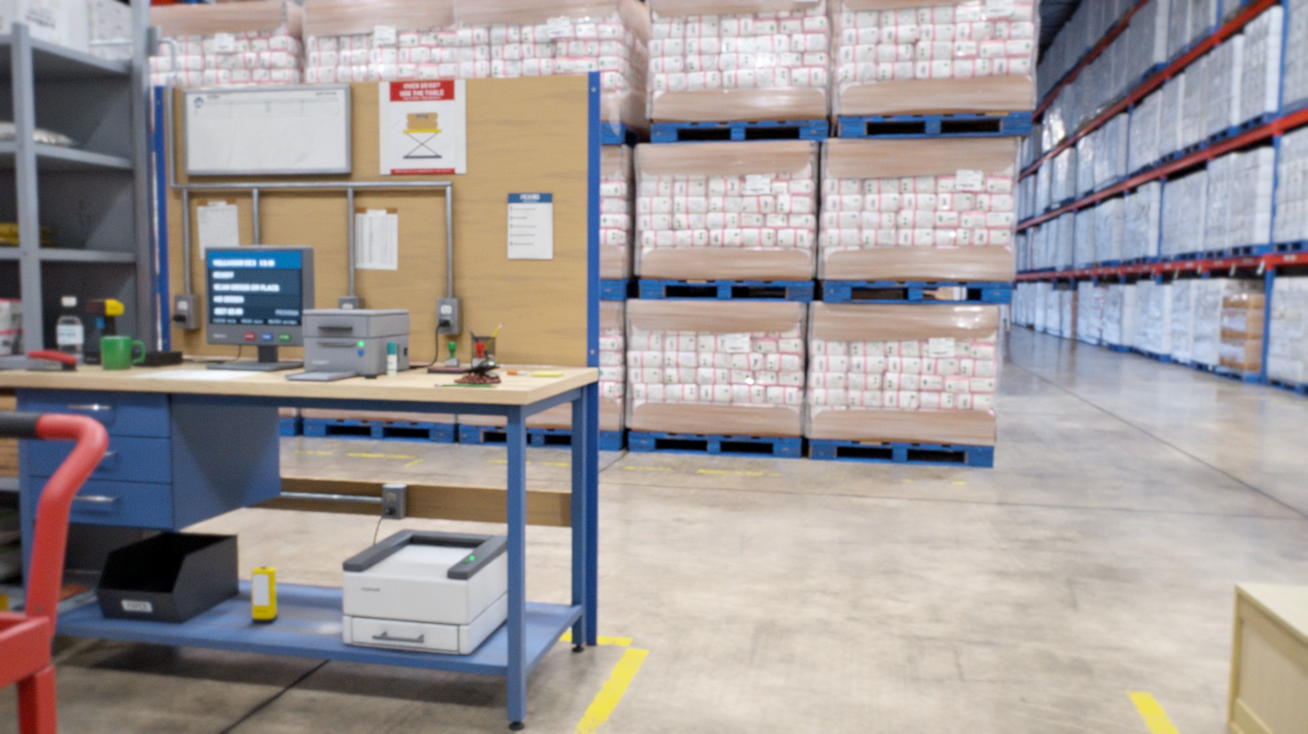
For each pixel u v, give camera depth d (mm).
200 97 3444
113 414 2861
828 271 6793
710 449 7089
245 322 3083
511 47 7147
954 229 6653
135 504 2870
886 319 6769
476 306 3322
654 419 7152
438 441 7505
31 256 3073
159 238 3538
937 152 6606
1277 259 12480
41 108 3584
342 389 2673
